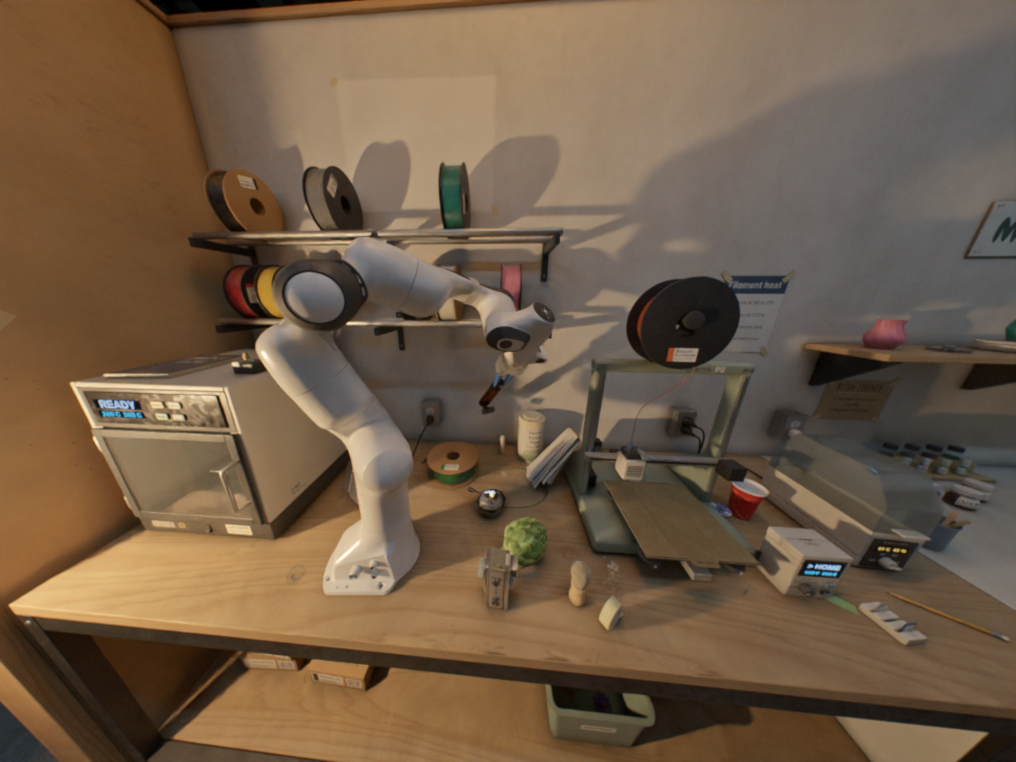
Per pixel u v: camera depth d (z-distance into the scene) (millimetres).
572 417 1067
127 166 701
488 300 629
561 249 883
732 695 442
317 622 500
